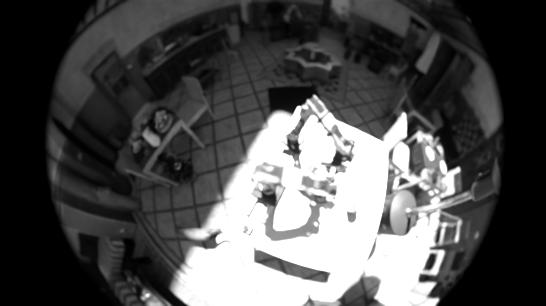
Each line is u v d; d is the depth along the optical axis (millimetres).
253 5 3986
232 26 3435
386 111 2334
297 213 795
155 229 1187
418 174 1511
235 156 1840
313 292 867
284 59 3276
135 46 1367
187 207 1444
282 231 736
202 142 1960
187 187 1588
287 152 1020
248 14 4401
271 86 2608
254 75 2846
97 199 518
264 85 2630
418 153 1092
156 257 901
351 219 745
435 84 1940
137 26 1048
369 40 3314
